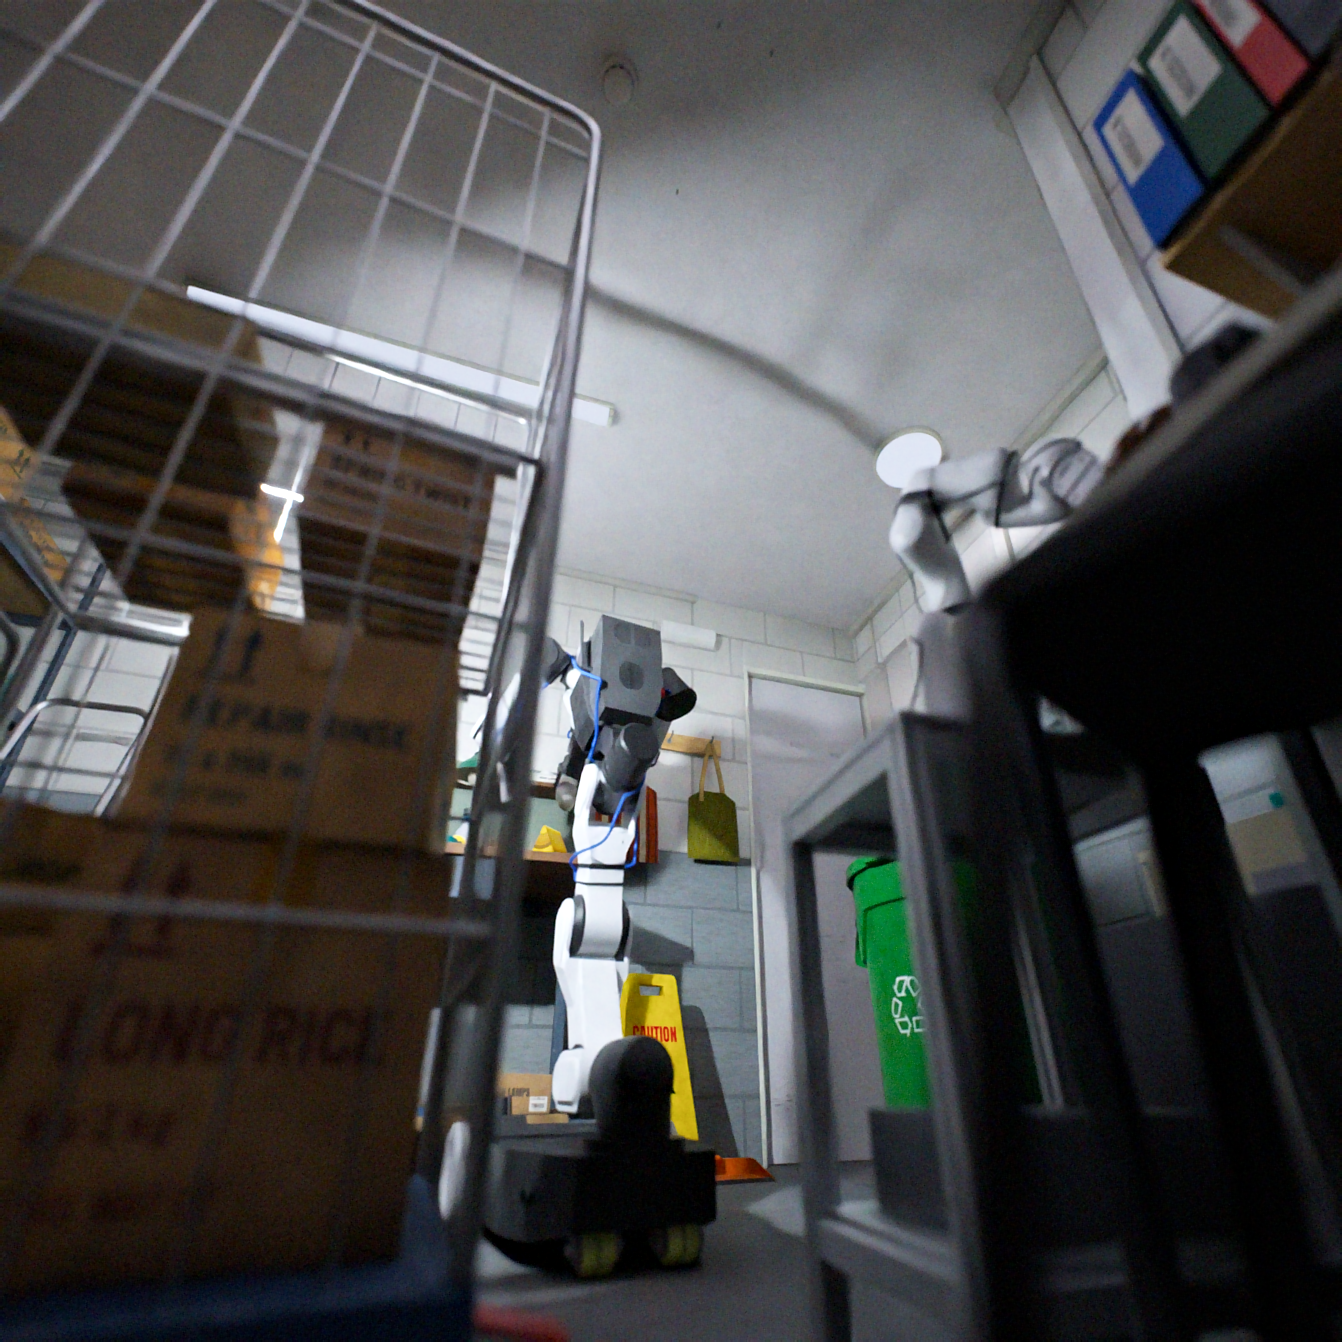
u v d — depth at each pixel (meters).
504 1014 0.555
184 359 0.705
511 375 2.536
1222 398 0.535
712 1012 2.818
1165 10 1.347
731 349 2.461
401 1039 0.595
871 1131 0.872
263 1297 0.444
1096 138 1.479
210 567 1.023
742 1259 1.300
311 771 0.579
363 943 0.613
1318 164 0.852
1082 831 1.019
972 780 0.290
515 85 1.131
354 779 0.671
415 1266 0.510
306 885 0.611
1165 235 0.943
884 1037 1.971
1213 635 0.316
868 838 1.102
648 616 3.565
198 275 2.230
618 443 2.823
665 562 3.473
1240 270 0.964
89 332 0.676
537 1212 1.234
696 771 3.271
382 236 2.129
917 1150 0.775
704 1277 1.182
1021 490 1.124
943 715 0.803
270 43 1.732
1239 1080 0.394
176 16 1.688
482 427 2.752
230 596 1.091
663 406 2.669
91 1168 0.486
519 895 0.601
